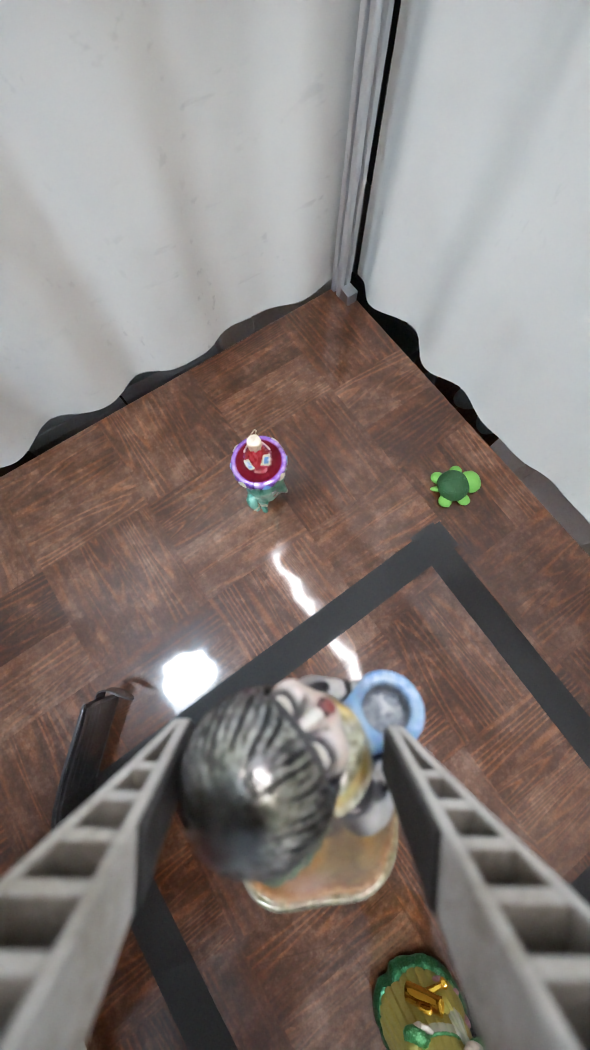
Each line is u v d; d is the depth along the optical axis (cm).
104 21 23.7
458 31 28.6
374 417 50.4
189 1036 33.8
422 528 46.4
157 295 41.4
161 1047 33.7
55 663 42.0
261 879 6.9
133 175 31.1
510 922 5.1
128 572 44.7
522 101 29.0
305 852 7.0
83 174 29.6
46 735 40.1
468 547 45.8
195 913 36.2
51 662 42.0
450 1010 30.2
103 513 46.6
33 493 47.2
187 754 7.7
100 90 26.1
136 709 40.8
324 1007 34.5
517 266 35.4
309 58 32.3
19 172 28.5
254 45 30.2
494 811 38.6
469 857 5.8
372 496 47.5
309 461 48.7
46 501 47.0
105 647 42.5
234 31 28.9
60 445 49.0
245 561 45.2
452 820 6.8
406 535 46.2
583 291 31.6
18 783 38.9
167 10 25.8
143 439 49.3
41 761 39.5
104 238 34.3
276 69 32.0
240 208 40.4
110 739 40.1
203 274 43.7
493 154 33.0
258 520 46.5
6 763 39.4
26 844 37.6
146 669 41.9
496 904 5.0
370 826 9.2
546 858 37.6
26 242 31.6
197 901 36.5
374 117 36.3
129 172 30.8
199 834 6.8
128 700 41.1
